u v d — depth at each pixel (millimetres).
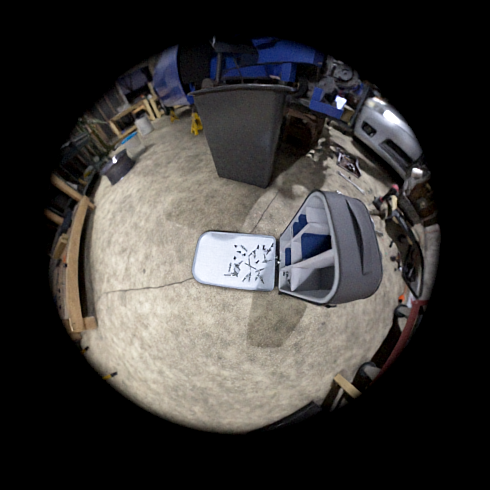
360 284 117
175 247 533
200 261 495
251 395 238
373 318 308
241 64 310
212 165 754
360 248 132
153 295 442
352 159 797
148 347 330
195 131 1006
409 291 288
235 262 484
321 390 200
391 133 371
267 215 571
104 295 423
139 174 847
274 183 653
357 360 231
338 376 211
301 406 170
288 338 354
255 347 349
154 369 278
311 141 701
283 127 377
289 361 307
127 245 553
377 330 271
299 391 222
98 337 290
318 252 269
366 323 309
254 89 197
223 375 294
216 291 450
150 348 330
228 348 352
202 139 968
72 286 278
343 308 370
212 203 617
